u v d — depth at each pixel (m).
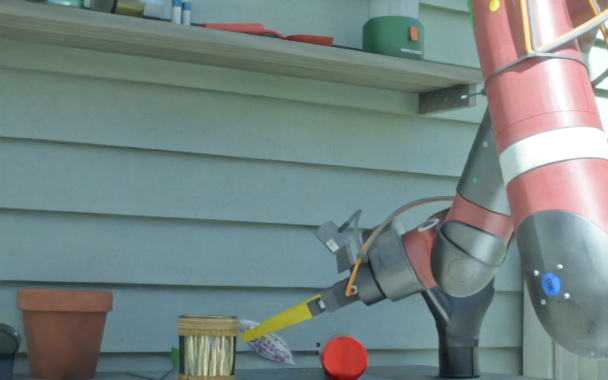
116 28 1.613
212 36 1.695
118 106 1.804
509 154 1.066
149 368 1.804
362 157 2.043
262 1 1.961
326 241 1.540
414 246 1.492
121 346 1.768
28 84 1.730
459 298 1.778
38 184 1.720
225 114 1.909
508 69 1.078
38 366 1.573
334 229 1.550
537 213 1.031
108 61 1.794
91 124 1.772
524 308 2.212
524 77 1.065
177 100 1.865
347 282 1.516
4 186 1.690
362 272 1.523
